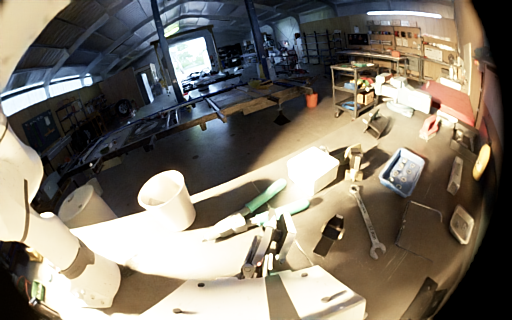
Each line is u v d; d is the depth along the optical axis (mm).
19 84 1628
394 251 177
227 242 343
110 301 173
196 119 2398
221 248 331
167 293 230
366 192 344
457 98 442
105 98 7738
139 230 403
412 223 199
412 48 2963
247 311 57
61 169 3087
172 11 7237
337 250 250
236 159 2256
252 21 4942
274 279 95
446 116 386
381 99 2762
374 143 493
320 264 238
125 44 7073
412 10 2317
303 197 408
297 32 8990
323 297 52
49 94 3135
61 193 2181
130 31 5706
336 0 5096
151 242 363
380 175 342
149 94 9100
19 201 84
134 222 434
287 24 9454
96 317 115
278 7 7558
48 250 112
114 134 3293
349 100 2601
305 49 8558
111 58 7520
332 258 239
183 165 2409
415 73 3300
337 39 5951
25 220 82
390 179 332
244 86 3971
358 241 245
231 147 2563
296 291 71
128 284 238
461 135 241
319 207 364
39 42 1562
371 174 386
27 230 79
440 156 279
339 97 3346
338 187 396
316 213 352
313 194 403
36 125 2379
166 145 3184
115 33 5108
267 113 3418
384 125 509
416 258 126
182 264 300
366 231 255
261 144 2441
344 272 201
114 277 233
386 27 3672
